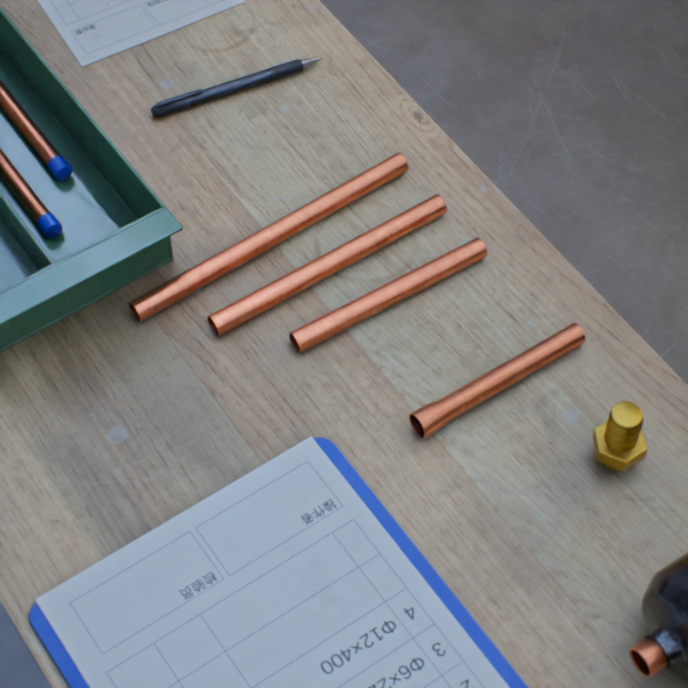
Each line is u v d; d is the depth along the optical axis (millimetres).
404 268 1180
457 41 2442
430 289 1169
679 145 2320
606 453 1059
